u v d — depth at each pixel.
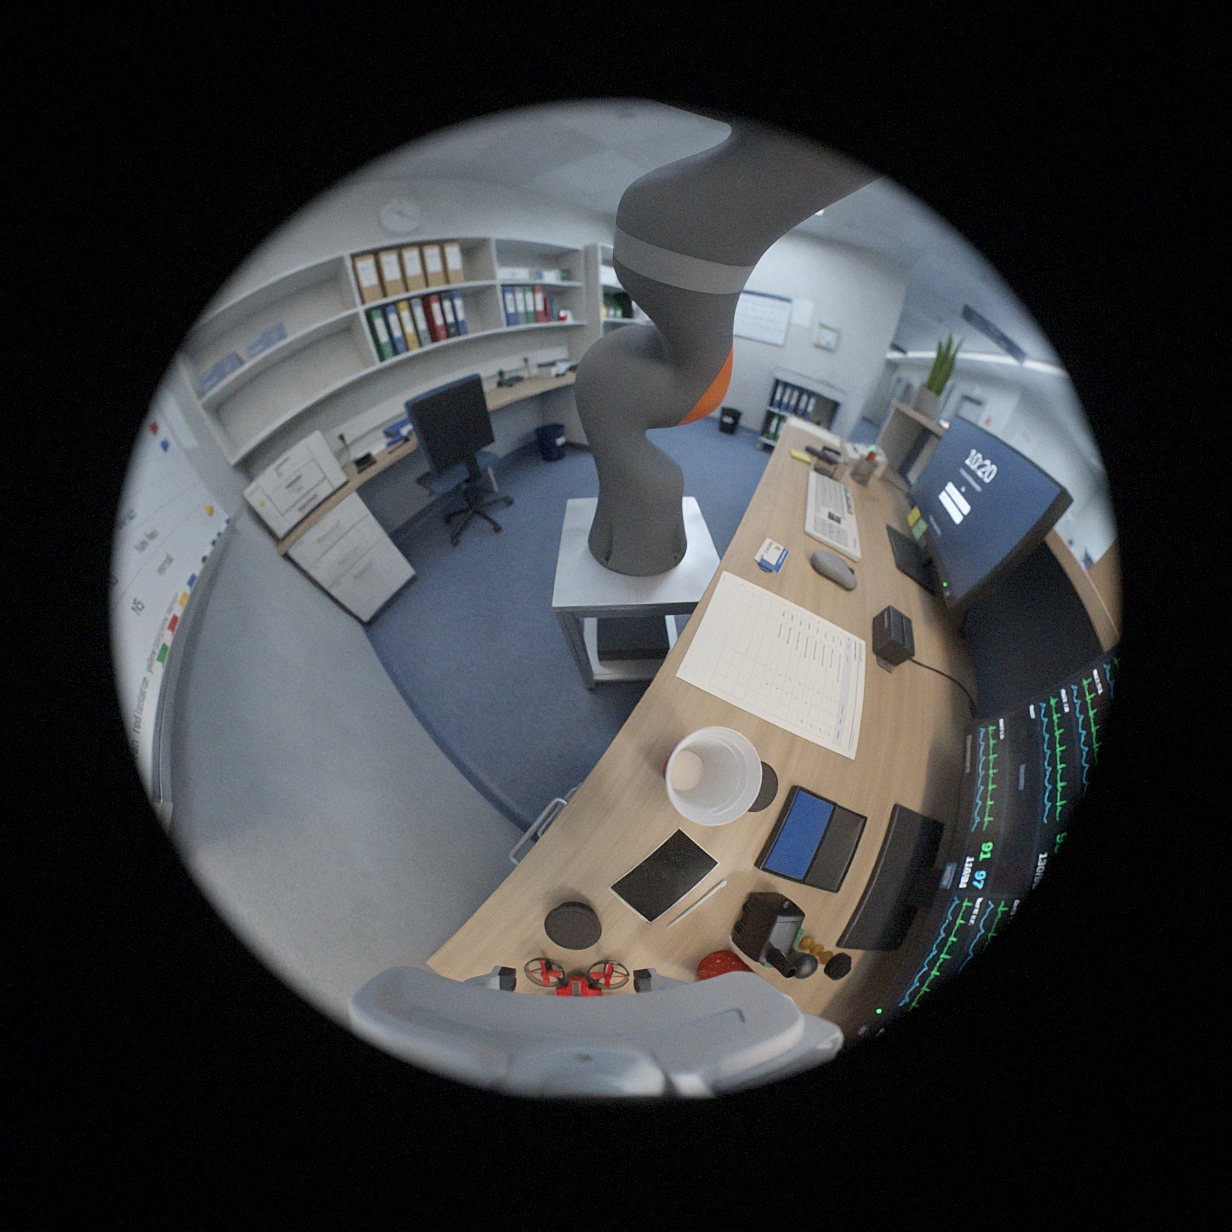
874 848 0.157
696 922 0.151
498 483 2.012
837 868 0.156
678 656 0.340
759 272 1.157
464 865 0.340
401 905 0.152
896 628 0.290
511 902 0.165
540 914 0.159
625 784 0.252
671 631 1.031
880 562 0.446
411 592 1.358
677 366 0.245
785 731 0.274
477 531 1.646
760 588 0.399
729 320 0.167
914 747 0.222
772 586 0.404
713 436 2.602
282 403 0.481
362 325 0.512
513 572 1.419
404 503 1.560
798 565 0.433
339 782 0.269
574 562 0.581
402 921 0.127
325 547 0.784
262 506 0.454
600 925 0.144
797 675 0.313
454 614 1.264
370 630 1.187
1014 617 0.174
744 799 0.160
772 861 0.176
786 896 0.153
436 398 0.827
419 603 1.309
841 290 0.861
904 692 0.276
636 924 0.155
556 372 1.616
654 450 0.402
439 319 0.805
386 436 1.140
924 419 0.425
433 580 1.406
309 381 0.550
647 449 0.384
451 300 0.776
